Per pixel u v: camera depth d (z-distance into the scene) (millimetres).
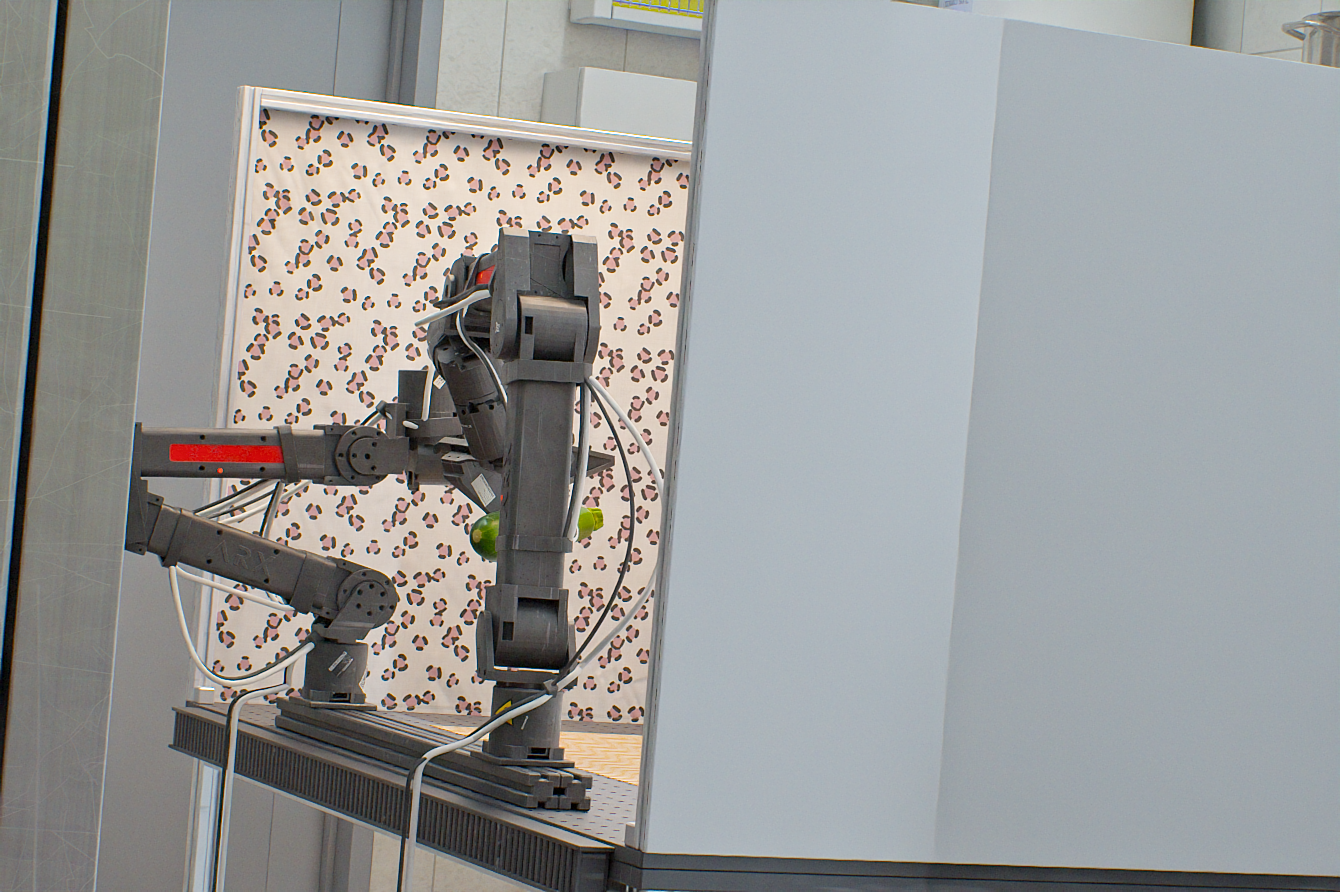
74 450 1308
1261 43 5199
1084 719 2764
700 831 2627
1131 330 2773
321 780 3214
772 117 2637
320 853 5178
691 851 2625
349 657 3395
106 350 1312
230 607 3750
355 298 3799
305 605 3382
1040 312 2738
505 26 5167
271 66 5113
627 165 3929
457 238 3846
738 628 2636
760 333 2637
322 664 3394
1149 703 2789
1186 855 2807
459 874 5172
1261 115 2818
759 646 2644
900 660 2694
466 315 3197
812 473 2659
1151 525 2785
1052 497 2747
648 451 2931
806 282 2652
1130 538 2777
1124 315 2770
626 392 3935
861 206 2670
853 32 2663
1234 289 2812
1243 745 2827
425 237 3831
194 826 3704
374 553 3816
